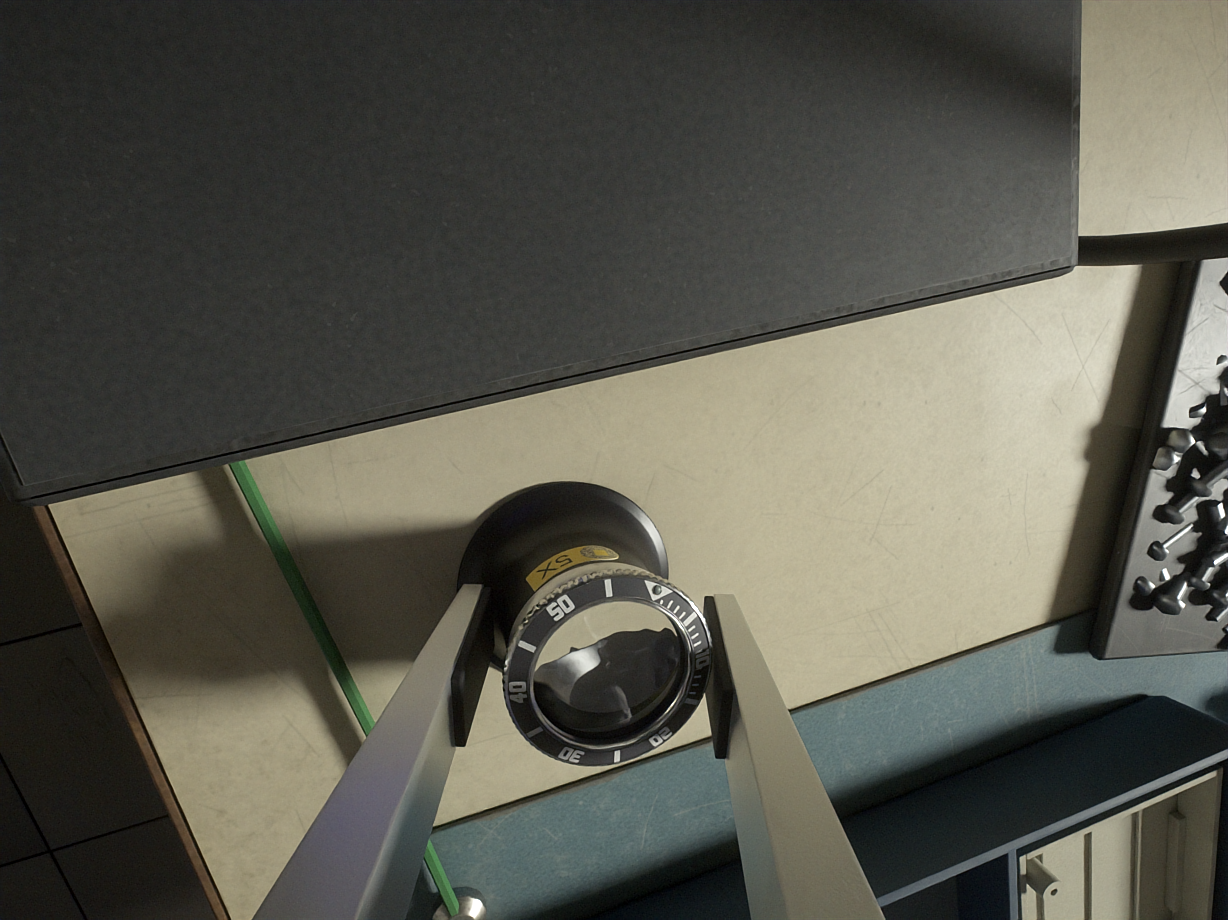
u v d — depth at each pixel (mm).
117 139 62
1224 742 202
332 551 155
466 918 178
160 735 156
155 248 65
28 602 969
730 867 199
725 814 198
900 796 211
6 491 68
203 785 161
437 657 129
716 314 80
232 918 171
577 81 70
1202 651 219
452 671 127
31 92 60
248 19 62
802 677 195
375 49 65
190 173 64
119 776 1060
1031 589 208
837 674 198
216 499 146
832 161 79
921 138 81
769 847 93
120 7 60
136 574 146
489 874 183
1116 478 205
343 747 167
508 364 75
